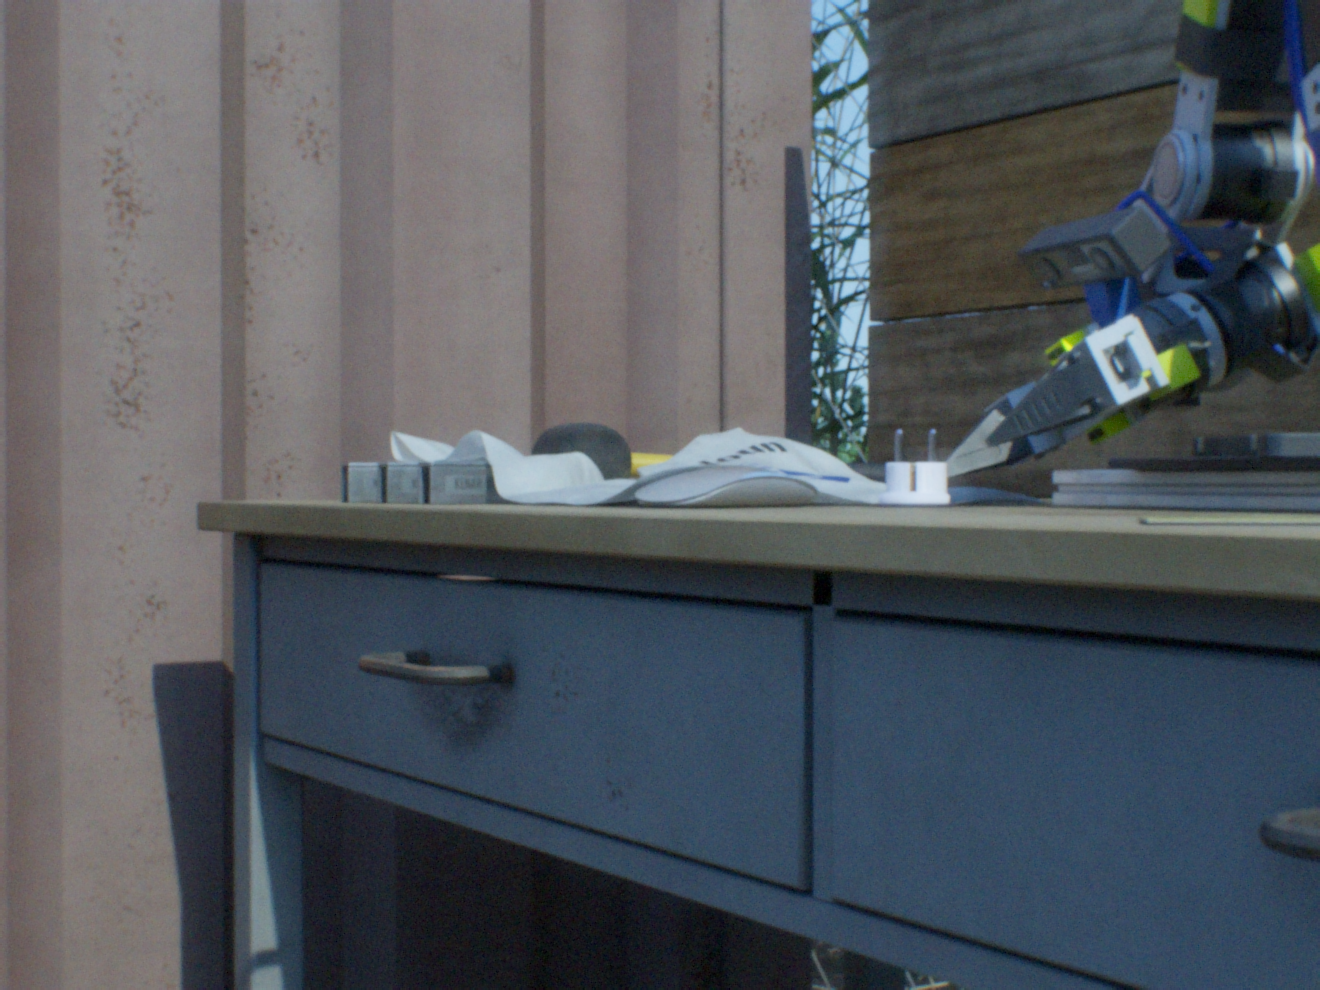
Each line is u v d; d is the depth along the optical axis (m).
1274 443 0.981
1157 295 1.290
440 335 1.823
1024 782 0.803
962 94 1.741
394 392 1.802
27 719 1.670
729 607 0.982
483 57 1.841
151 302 1.694
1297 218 1.436
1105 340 1.151
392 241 1.800
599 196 1.942
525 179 1.863
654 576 1.044
